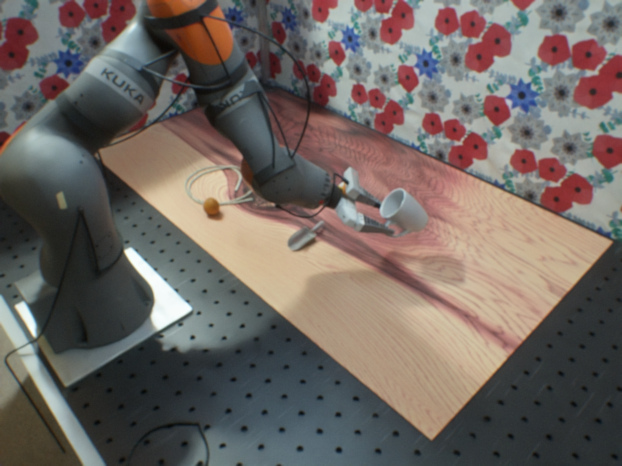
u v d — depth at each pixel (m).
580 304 1.195
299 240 1.379
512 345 1.100
